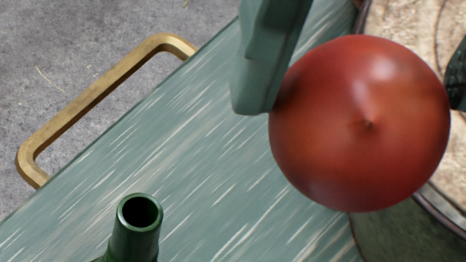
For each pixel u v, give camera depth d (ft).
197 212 2.185
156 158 2.238
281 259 2.145
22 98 4.493
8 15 4.684
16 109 4.467
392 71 1.230
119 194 2.195
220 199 2.201
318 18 2.423
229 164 2.240
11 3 4.715
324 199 1.285
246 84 1.254
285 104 1.272
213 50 2.370
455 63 1.309
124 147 2.247
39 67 4.568
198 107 2.300
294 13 1.134
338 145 1.221
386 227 1.969
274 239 2.165
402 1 1.878
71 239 2.144
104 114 4.475
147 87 4.546
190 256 2.139
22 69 4.559
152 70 4.587
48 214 2.167
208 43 2.381
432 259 1.893
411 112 1.218
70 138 4.415
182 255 2.139
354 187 1.242
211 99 2.311
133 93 4.529
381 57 1.242
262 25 1.151
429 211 1.741
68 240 2.143
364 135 1.204
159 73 4.581
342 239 2.172
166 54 4.628
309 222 2.186
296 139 1.251
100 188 2.200
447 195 1.710
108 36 4.657
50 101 4.492
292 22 1.147
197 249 2.147
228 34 2.392
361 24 1.892
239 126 2.283
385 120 1.206
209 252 2.145
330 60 1.255
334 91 1.229
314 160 1.242
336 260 2.150
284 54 1.201
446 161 1.734
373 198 1.259
